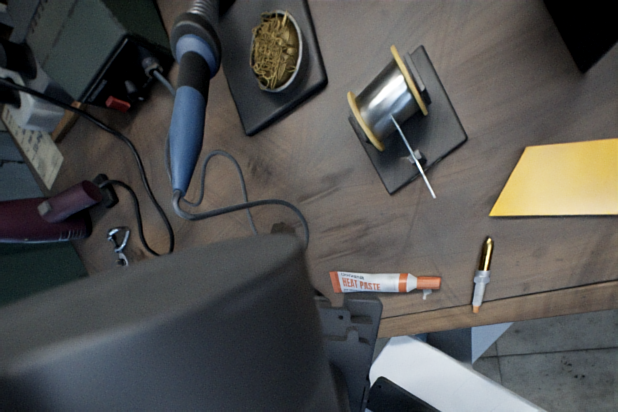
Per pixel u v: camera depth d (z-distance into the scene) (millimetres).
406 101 226
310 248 381
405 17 249
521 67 231
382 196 316
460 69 247
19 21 321
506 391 387
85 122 467
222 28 305
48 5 298
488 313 317
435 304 339
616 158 224
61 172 548
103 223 555
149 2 326
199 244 466
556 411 1140
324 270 385
